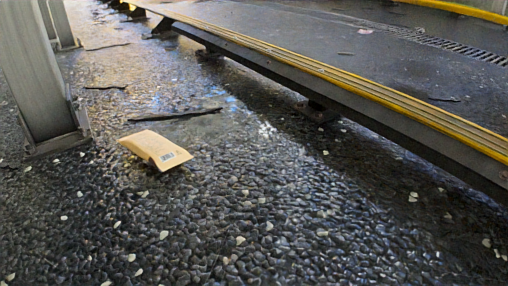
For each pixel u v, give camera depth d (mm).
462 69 1016
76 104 617
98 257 368
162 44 1330
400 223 413
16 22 460
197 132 642
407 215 425
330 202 454
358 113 542
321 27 1606
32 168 534
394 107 506
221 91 838
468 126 442
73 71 1045
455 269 341
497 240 372
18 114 529
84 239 393
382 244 383
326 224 416
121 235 401
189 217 431
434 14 2221
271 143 600
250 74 957
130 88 873
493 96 807
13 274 334
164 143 551
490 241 372
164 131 648
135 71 1009
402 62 1065
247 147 589
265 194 471
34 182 498
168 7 2498
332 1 2695
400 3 2760
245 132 639
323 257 369
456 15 2085
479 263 344
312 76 660
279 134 630
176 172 523
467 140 410
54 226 411
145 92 842
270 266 360
